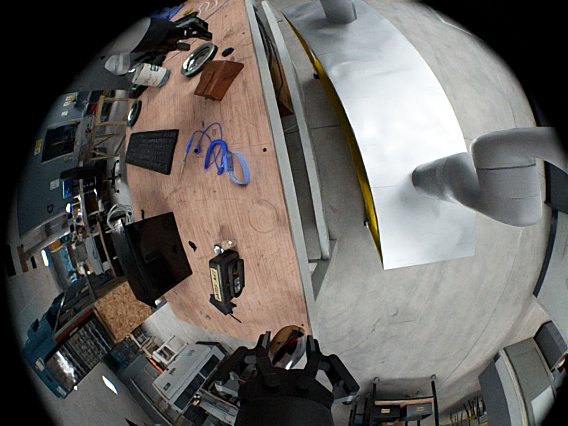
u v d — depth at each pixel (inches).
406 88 8.05
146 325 181.76
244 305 18.89
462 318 40.04
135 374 181.74
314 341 8.17
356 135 12.69
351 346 60.42
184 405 56.15
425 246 14.99
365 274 46.43
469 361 44.92
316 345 7.82
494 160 2.37
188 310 25.11
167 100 9.94
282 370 5.69
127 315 46.94
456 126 7.89
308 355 7.31
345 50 7.25
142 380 176.45
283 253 14.29
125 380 154.71
